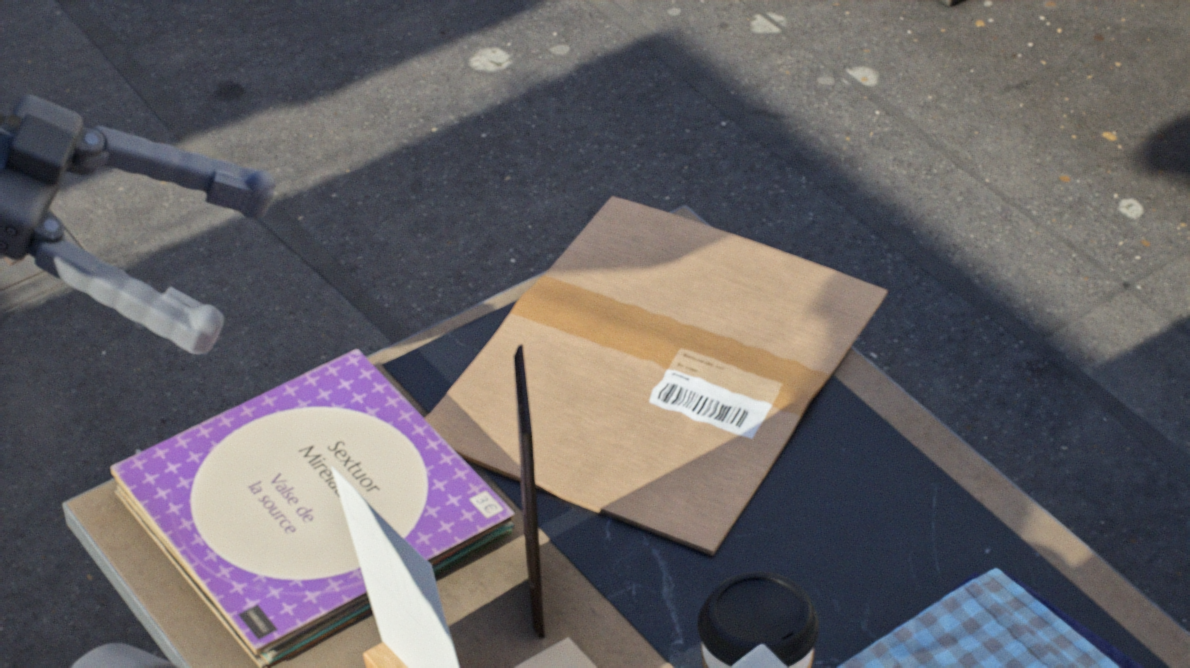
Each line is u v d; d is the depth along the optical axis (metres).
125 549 1.474
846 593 1.443
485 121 2.972
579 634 1.422
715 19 3.132
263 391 2.616
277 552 1.441
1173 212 2.833
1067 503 2.482
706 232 1.689
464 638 1.420
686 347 1.589
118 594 2.398
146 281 2.754
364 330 2.689
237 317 2.707
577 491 1.502
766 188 2.870
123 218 2.839
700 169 2.898
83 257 1.479
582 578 1.455
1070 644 1.401
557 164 2.907
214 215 2.841
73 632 2.361
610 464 1.520
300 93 3.019
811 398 1.558
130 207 2.854
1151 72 3.042
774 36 3.102
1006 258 2.772
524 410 1.318
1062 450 2.539
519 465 1.520
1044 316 2.697
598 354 1.591
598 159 2.914
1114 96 3.004
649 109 2.988
